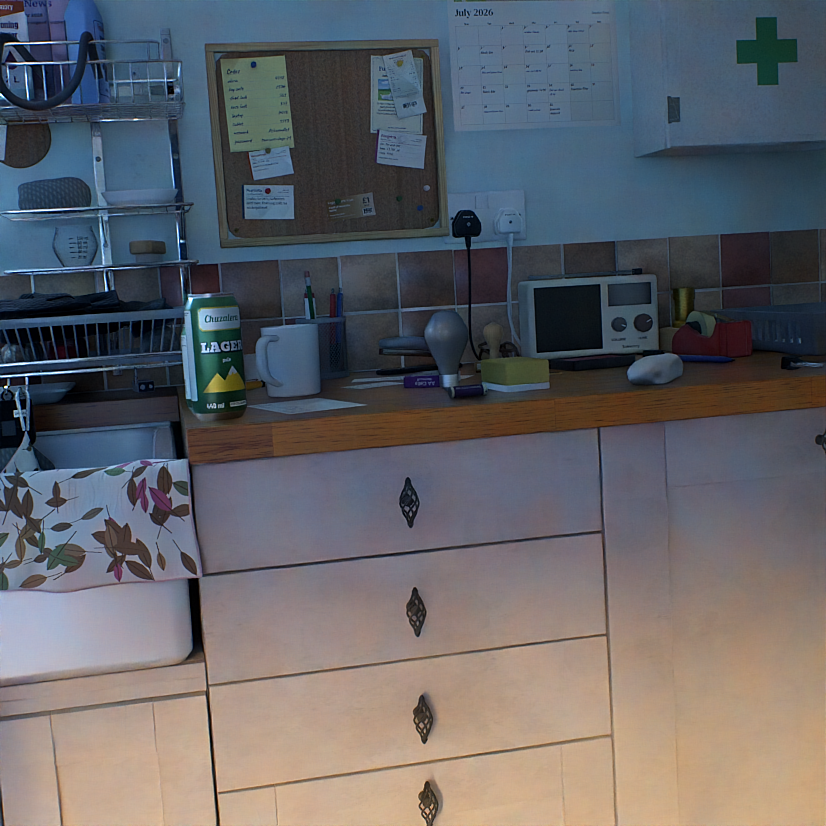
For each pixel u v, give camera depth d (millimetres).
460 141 2039
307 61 1962
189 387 1486
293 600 1413
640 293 1999
